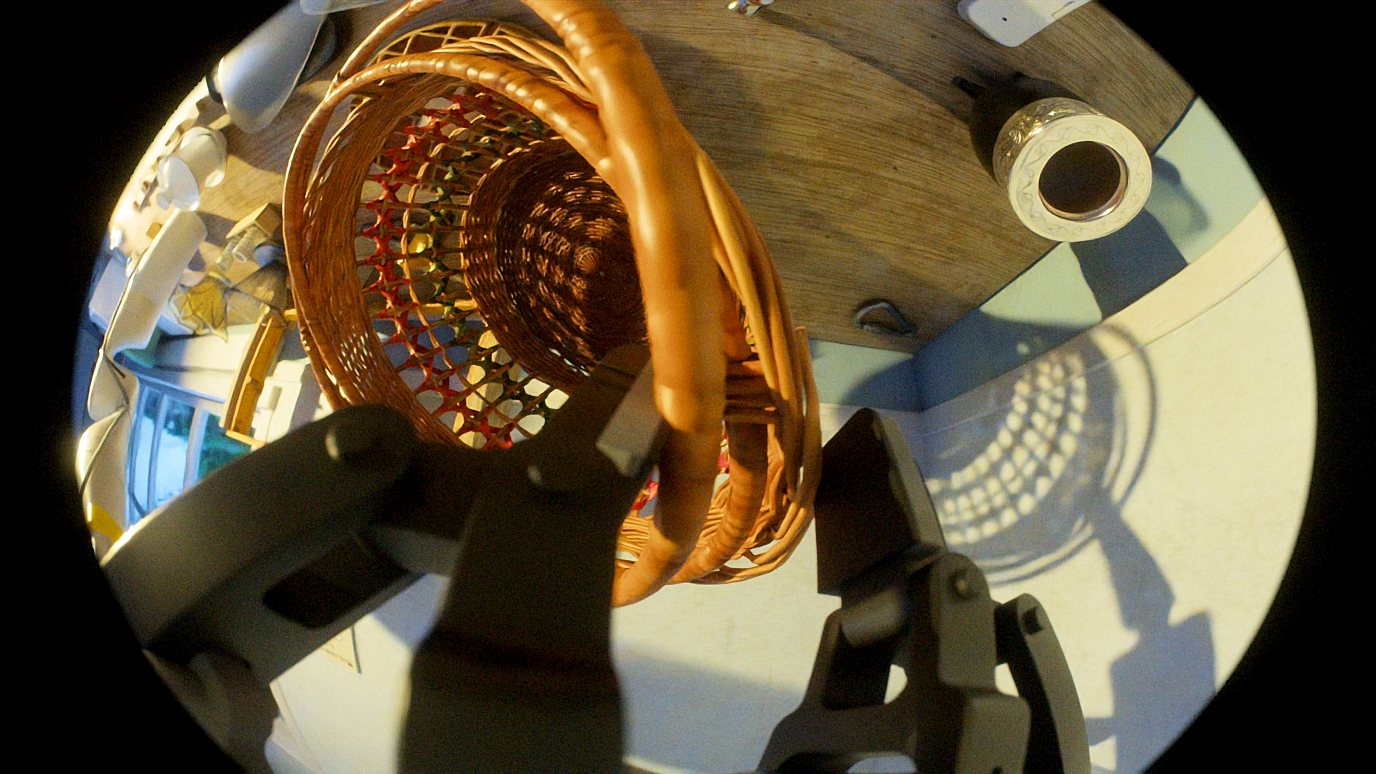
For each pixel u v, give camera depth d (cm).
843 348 48.5
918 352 48.0
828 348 48.3
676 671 33.4
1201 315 7.8
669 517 5.4
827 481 7.3
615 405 5.0
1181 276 8.8
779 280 5.6
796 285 36.6
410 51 8.1
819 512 6.9
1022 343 28.4
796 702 32.3
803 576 38.2
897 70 11.6
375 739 21.3
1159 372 12.7
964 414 36.6
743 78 14.5
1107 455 17.5
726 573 11.5
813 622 36.3
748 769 27.7
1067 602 16.9
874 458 6.1
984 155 11.5
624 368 5.8
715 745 29.4
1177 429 10.8
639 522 16.9
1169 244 9.1
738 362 6.8
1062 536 20.3
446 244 30.6
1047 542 21.8
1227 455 5.7
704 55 12.9
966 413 36.3
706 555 10.0
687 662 33.9
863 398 46.2
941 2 5.0
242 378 28.4
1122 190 7.1
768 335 5.9
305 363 41.6
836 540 5.9
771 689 32.9
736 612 36.4
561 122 5.1
